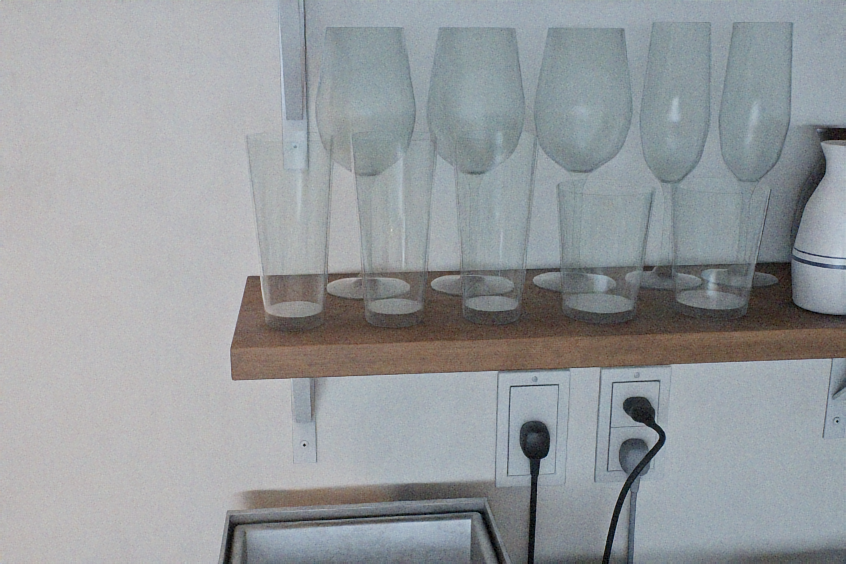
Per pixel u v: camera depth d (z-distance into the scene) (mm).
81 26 791
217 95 818
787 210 904
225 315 869
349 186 851
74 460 889
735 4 848
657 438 944
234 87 818
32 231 830
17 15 784
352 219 859
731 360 717
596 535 973
